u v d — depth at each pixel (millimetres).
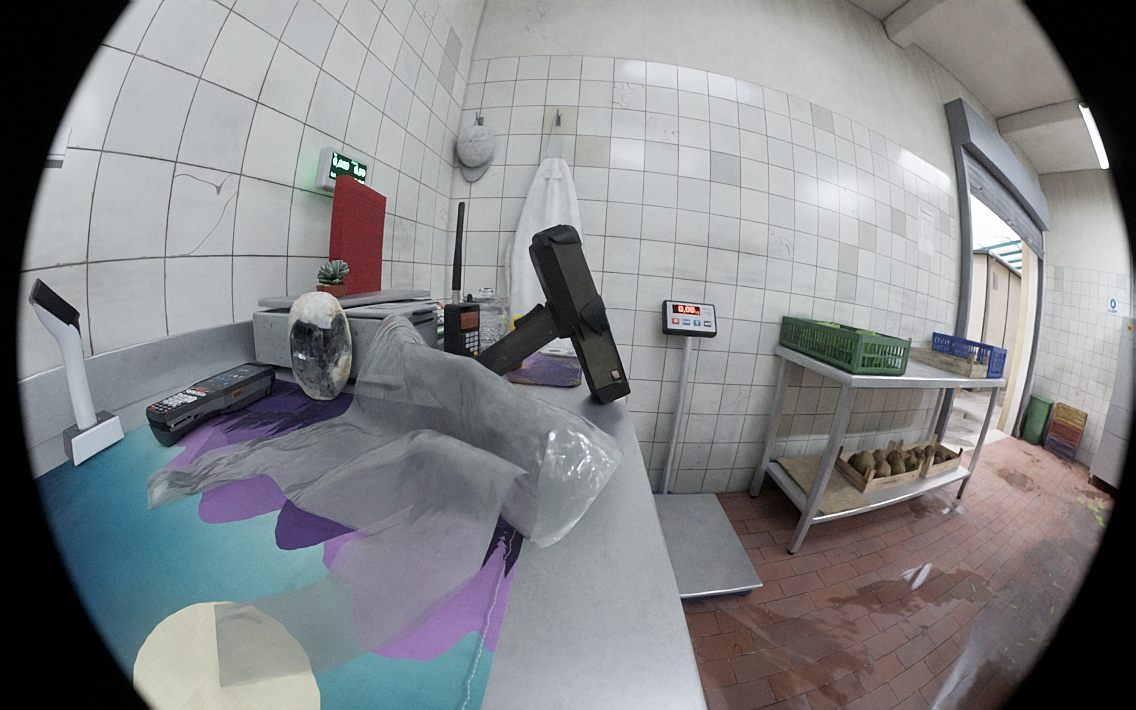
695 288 1381
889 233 1268
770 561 1026
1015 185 858
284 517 146
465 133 1205
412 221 1056
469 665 93
